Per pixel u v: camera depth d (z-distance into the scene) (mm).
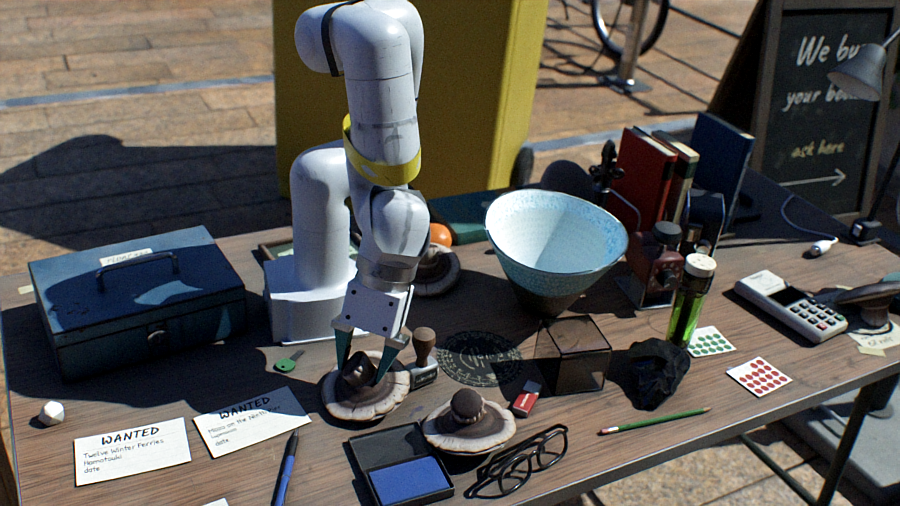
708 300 1360
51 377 1080
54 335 1024
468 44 2454
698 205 1324
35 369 1090
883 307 1317
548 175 1552
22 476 938
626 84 4286
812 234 1583
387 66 904
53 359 1110
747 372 1206
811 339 1273
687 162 1399
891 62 2678
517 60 2615
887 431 2113
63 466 956
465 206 1517
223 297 1133
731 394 1163
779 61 2514
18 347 1124
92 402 1048
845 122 2697
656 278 1288
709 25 4709
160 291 1113
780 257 1499
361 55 899
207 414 1043
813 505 1617
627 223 1486
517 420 1082
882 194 1530
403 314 1038
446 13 2436
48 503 909
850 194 2812
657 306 1326
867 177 2805
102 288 1101
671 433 1086
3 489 1310
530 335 1239
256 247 1385
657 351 1145
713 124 1482
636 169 1437
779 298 1331
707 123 1495
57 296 1086
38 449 974
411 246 990
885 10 2609
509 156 2947
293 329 1161
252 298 1262
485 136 2574
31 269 1132
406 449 1018
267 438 1017
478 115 2549
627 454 1047
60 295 1088
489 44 2430
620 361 1205
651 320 1299
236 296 1145
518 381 1148
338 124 2761
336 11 935
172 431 1014
